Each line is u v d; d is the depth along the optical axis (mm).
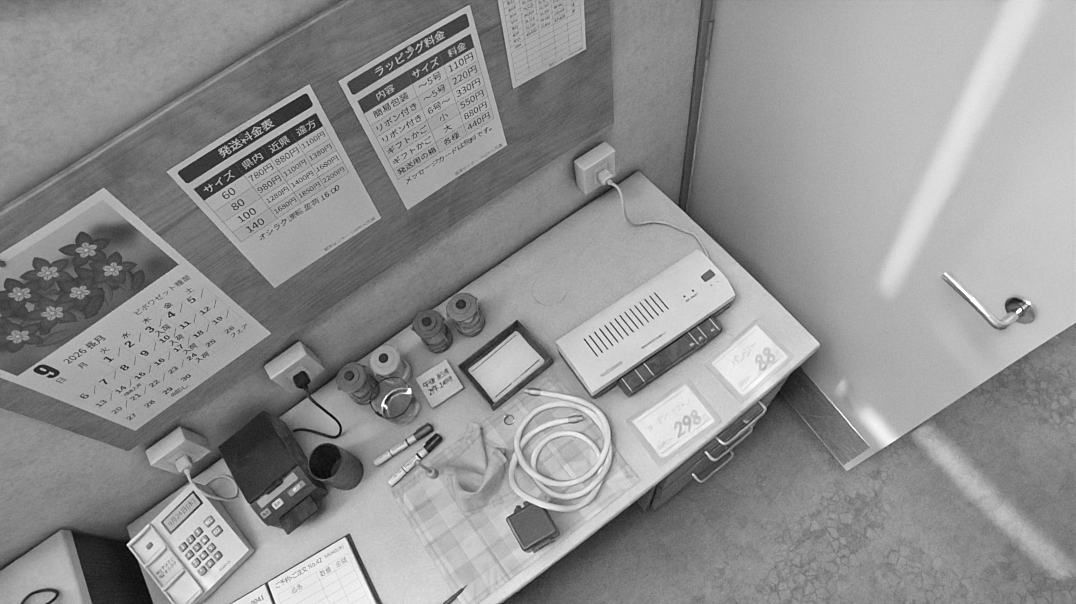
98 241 700
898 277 1110
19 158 592
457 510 1126
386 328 1275
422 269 1205
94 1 536
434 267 1225
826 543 1674
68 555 1029
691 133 1445
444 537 1106
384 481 1165
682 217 1352
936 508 1673
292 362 1094
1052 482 1660
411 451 1186
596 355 1150
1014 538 1608
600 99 1125
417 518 1126
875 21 836
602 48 1022
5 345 715
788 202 1300
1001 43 693
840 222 1179
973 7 698
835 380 1533
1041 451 1702
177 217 752
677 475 1365
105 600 1047
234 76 667
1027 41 666
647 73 1177
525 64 943
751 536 1710
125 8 557
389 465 1178
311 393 1273
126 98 619
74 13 534
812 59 993
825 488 1742
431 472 1135
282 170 808
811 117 1082
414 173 974
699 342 1184
